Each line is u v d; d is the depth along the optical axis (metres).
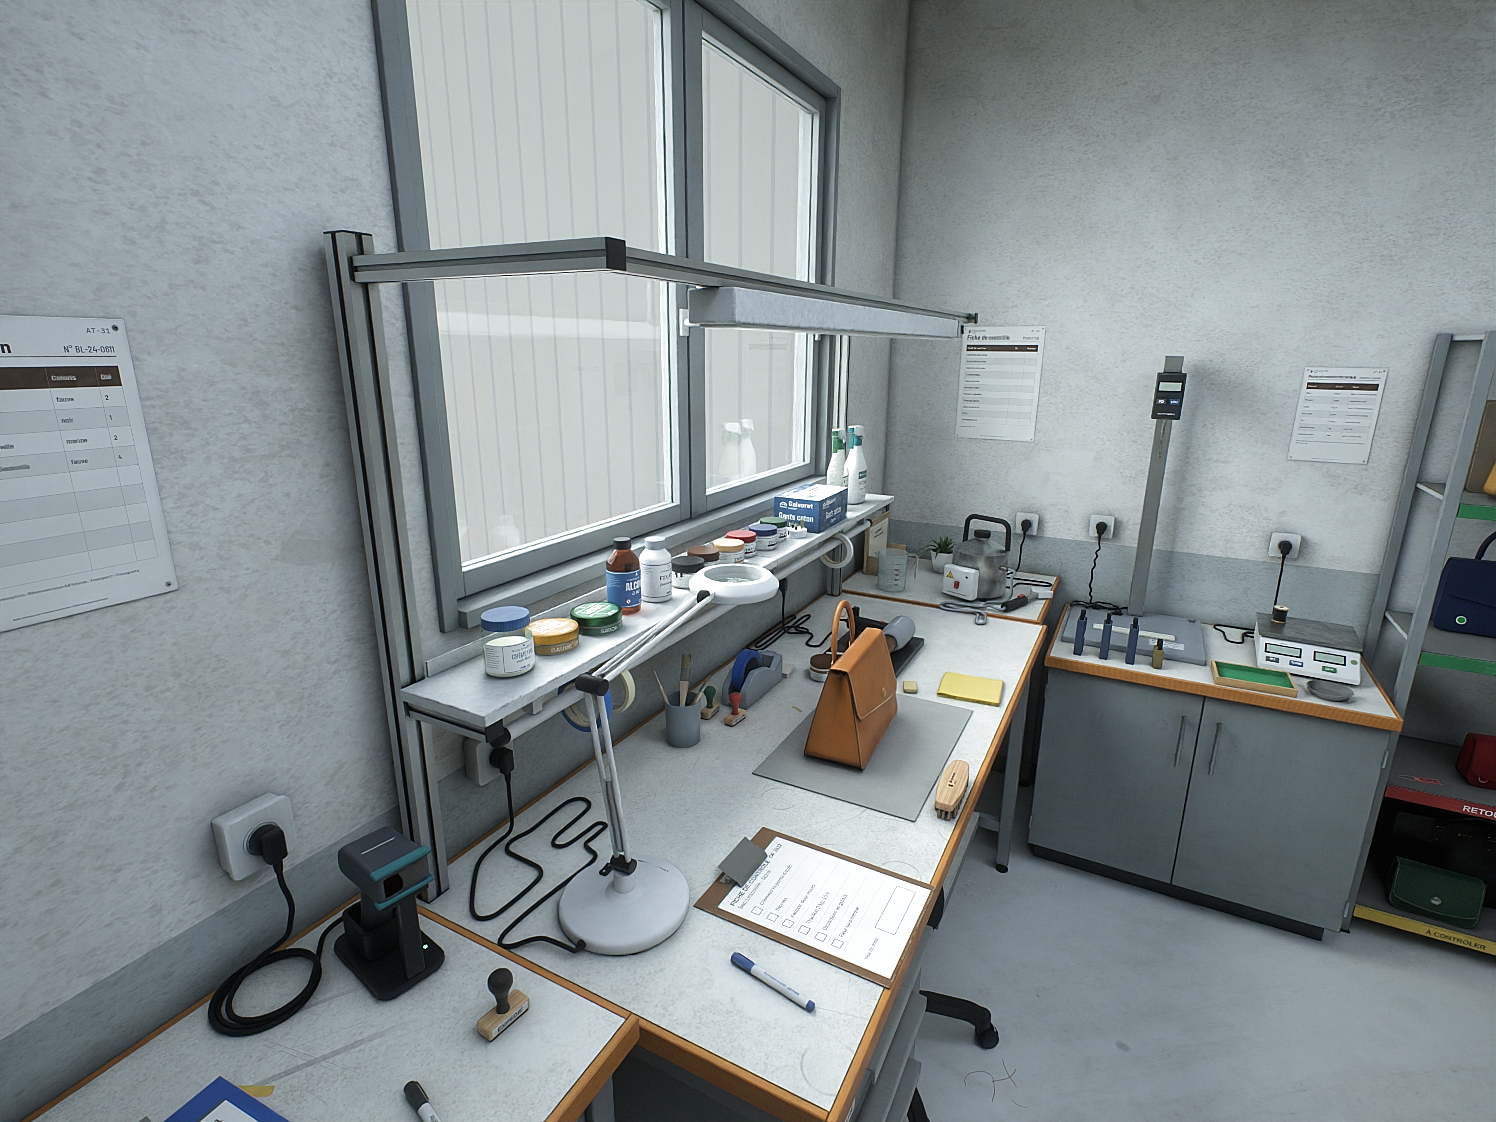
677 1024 0.964
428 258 0.862
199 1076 0.839
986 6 2.575
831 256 2.343
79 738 0.796
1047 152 2.590
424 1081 0.835
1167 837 2.367
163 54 0.784
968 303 2.823
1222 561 2.625
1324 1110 1.780
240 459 0.901
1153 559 2.726
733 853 1.253
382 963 0.974
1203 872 2.340
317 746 1.038
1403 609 2.403
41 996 0.796
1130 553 2.758
